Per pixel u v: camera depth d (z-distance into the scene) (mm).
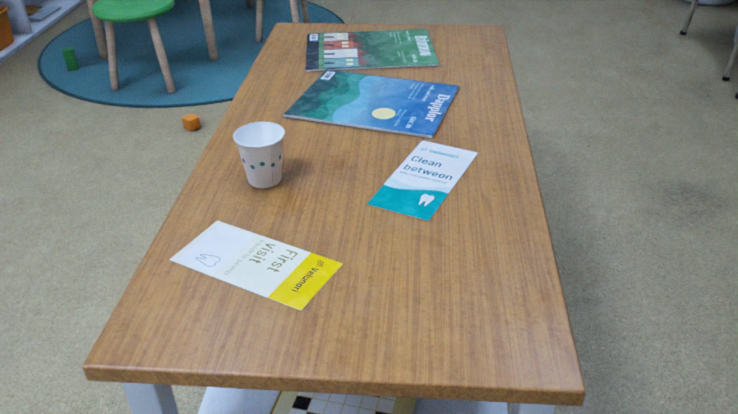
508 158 1090
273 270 870
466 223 947
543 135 2071
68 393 1281
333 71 1375
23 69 2577
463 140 1142
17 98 2364
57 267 1592
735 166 1901
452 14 2993
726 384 1267
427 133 1151
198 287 846
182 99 2318
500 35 1540
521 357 740
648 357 1326
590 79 2400
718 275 1522
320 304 816
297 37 1555
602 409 1226
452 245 906
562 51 2618
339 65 1404
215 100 2306
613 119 2148
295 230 941
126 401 1262
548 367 728
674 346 1348
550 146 2014
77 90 2396
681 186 1823
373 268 870
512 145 1125
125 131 2146
